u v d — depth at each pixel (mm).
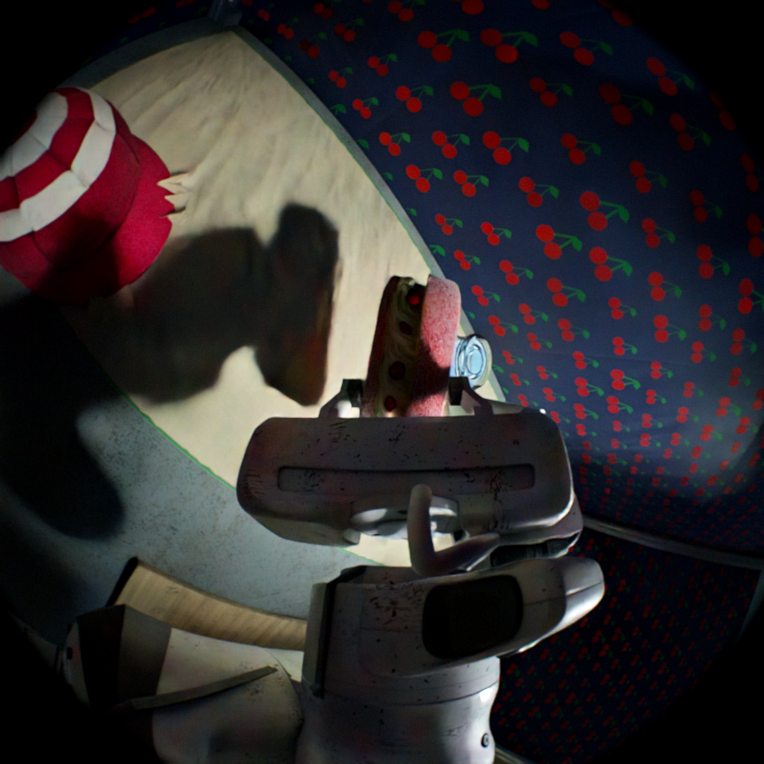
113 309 150
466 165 222
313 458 150
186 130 149
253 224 218
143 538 173
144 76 83
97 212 95
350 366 301
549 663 402
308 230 252
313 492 136
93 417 147
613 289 218
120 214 121
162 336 184
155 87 102
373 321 312
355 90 196
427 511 57
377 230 301
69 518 120
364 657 57
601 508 571
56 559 96
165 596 171
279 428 167
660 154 86
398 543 380
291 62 176
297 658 104
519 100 133
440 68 139
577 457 490
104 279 135
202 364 209
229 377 225
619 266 195
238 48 134
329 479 142
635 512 463
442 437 153
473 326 422
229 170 190
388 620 65
